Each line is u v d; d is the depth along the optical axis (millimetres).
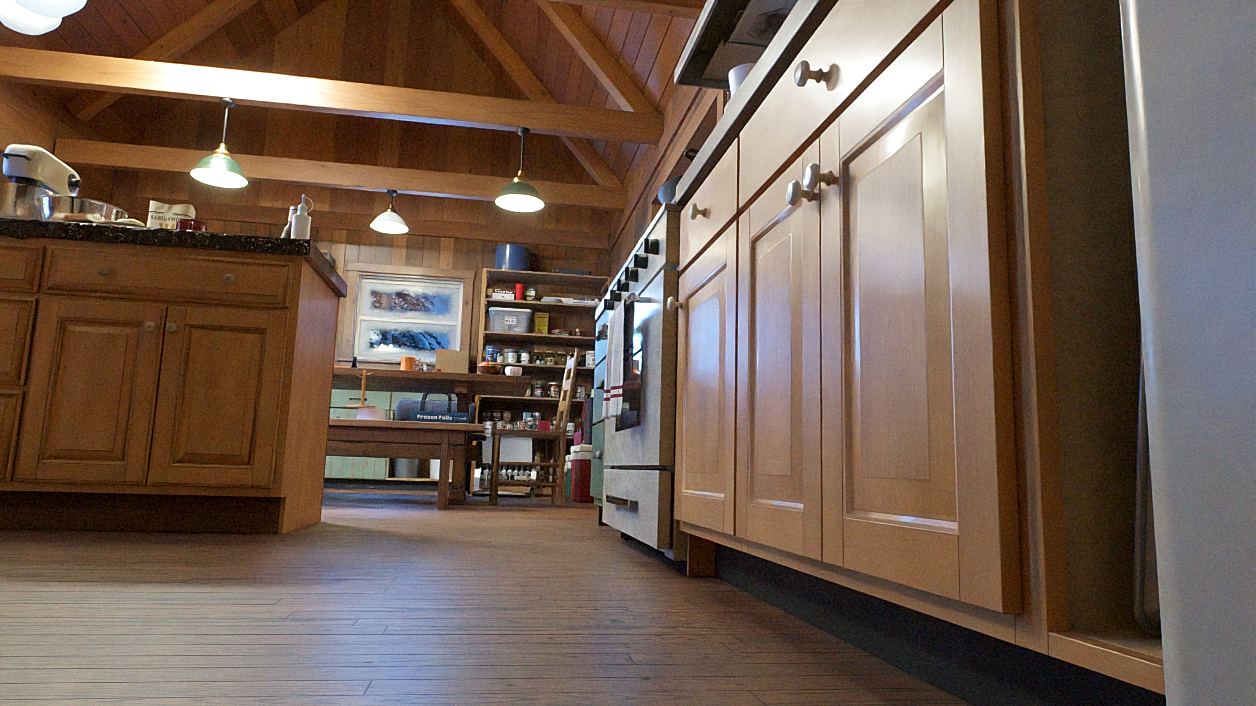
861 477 870
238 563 1714
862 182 908
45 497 2342
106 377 2328
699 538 1750
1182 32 240
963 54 715
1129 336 654
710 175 1587
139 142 7162
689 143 4541
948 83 737
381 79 7608
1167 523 235
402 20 7725
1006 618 643
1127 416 643
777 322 1161
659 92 5267
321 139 7434
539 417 7298
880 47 879
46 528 2331
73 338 2329
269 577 1524
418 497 5362
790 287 1116
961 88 715
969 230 691
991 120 680
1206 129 230
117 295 2371
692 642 1064
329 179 6406
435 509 4000
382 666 888
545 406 7427
